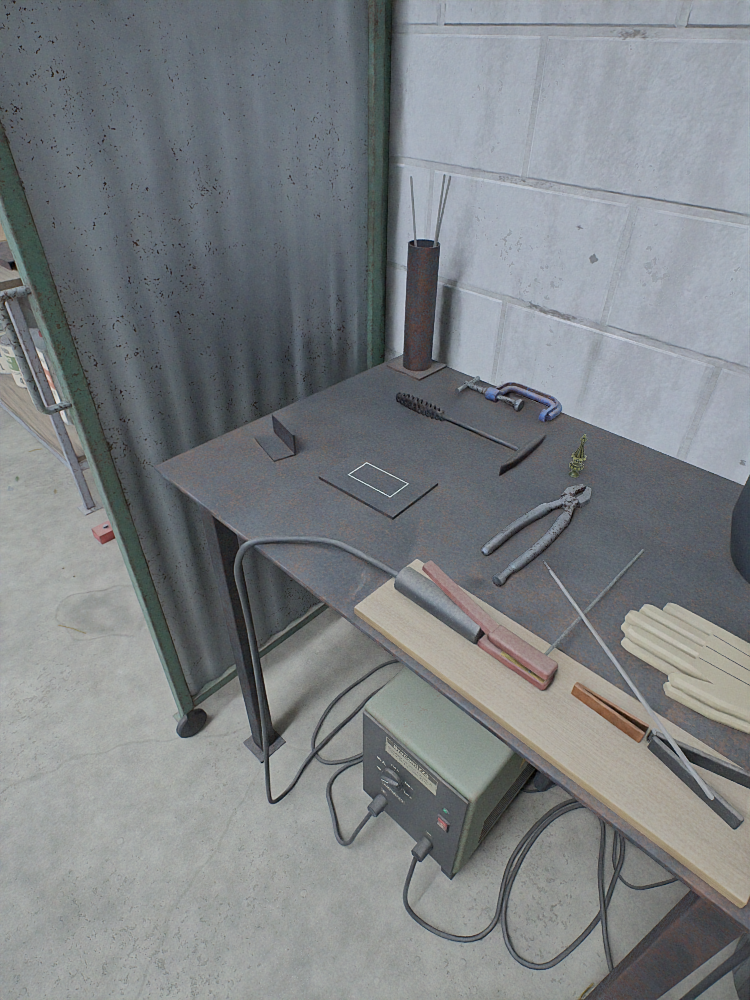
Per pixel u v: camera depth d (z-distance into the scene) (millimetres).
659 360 967
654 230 884
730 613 705
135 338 899
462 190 1074
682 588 736
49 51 671
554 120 911
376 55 978
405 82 1055
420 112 1061
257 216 961
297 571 747
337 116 992
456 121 1022
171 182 838
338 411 1067
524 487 896
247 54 833
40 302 770
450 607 648
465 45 953
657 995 668
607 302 985
